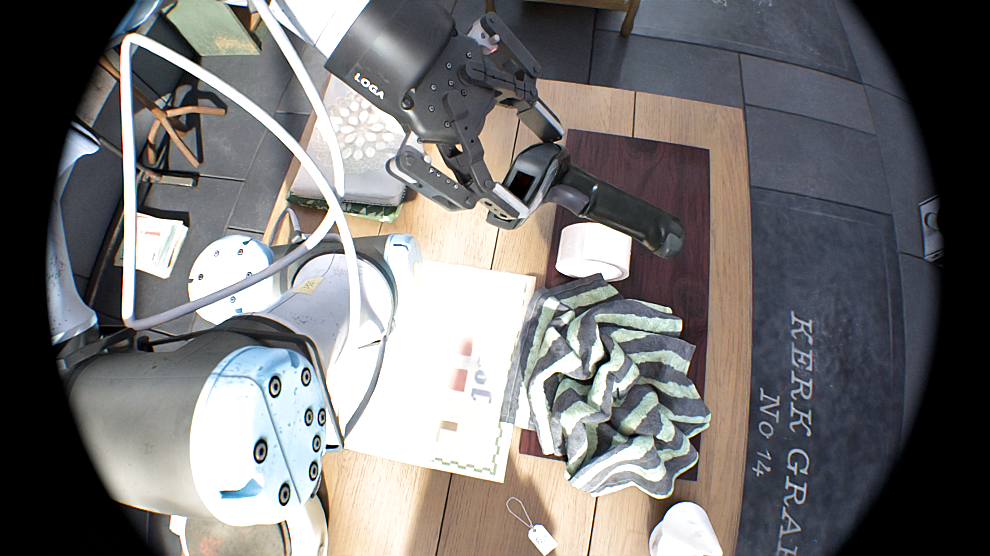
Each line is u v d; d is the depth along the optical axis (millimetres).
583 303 533
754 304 1281
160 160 1592
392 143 602
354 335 208
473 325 546
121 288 1418
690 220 573
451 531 470
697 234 566
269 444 140
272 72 1696
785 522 1071
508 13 1723
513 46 273
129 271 167
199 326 1354
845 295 1270
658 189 590
